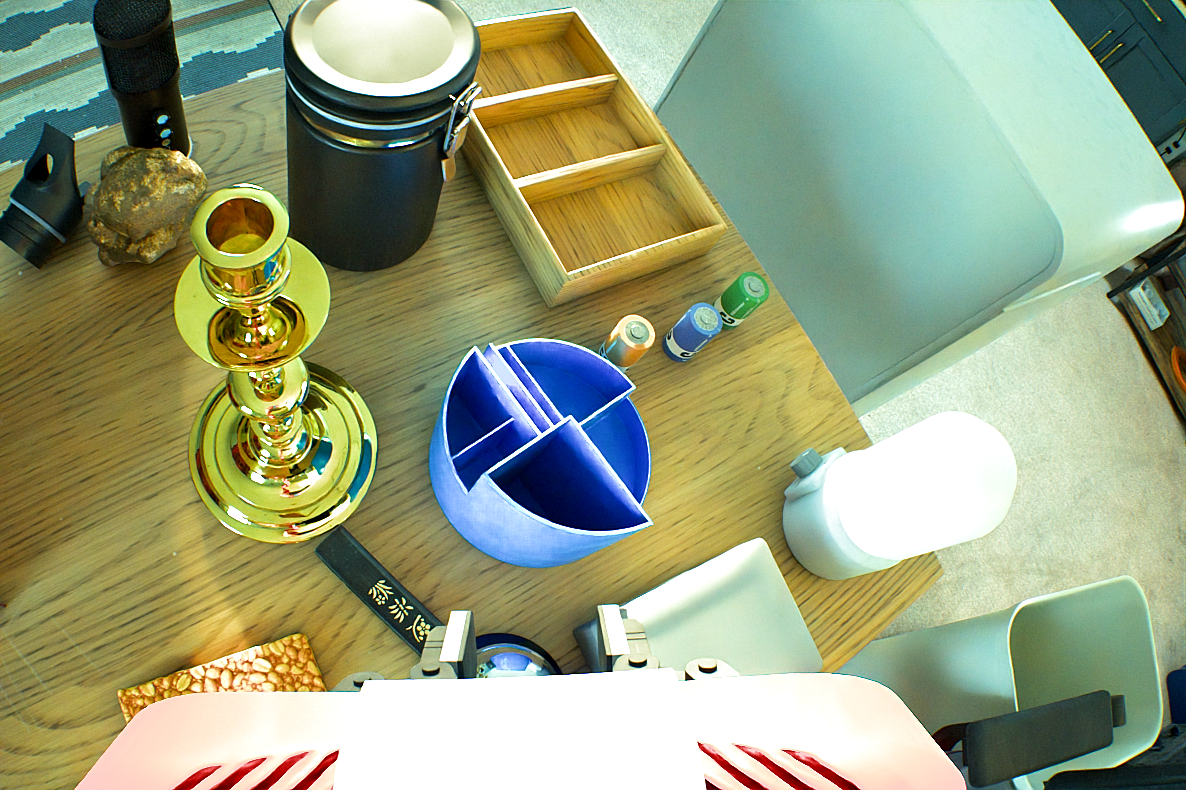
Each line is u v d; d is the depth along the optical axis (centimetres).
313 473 43.4
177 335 44.7
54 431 40.1
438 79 36.0
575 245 55.3
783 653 42.9
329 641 41.9
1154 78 176.2
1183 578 179.2
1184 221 203.5
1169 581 176.3
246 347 26.3
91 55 127.4
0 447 38.6
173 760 5.9
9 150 115.6
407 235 47.9
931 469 40.0
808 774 6.0
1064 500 169.6
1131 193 66.9
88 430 40.9
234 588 41.1
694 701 7.0
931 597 146.5
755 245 98.1
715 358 56.7
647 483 48.1
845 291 86.3
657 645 40.8
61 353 41.7
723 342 57.4
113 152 40.7
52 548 38.0
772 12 80.1
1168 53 167.8
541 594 46.8
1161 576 175.5
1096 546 168.9
